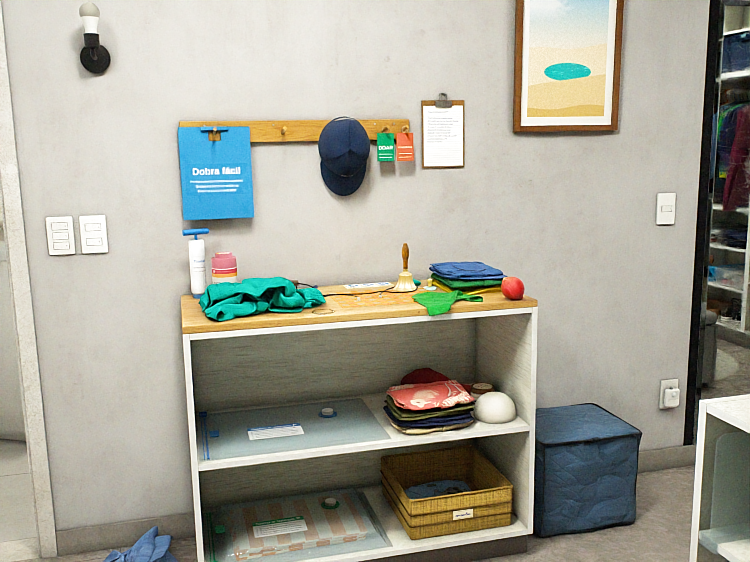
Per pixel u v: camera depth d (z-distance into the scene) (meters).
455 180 2.698
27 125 2.312
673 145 2.900
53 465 2.507
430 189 2.679
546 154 2.771
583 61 2.731
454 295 2.330
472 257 2.766
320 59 2.504
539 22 2.660
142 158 2.414
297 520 2.471
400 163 2.635
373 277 2.681
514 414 2.439
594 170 2.832
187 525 2.649
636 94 2.823
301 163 2.546
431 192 2.682
